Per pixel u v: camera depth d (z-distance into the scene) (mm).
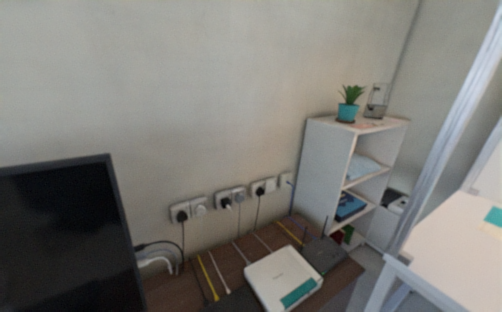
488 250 658
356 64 1222
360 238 1554
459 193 983
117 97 640
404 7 1266
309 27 938
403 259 586
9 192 363
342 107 1042
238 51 798
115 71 614
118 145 691
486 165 937
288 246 930
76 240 451
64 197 409
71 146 624
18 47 501
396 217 1388
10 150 558
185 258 1050
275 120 1036
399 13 1262
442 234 714
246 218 1195
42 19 505
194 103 780
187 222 972
